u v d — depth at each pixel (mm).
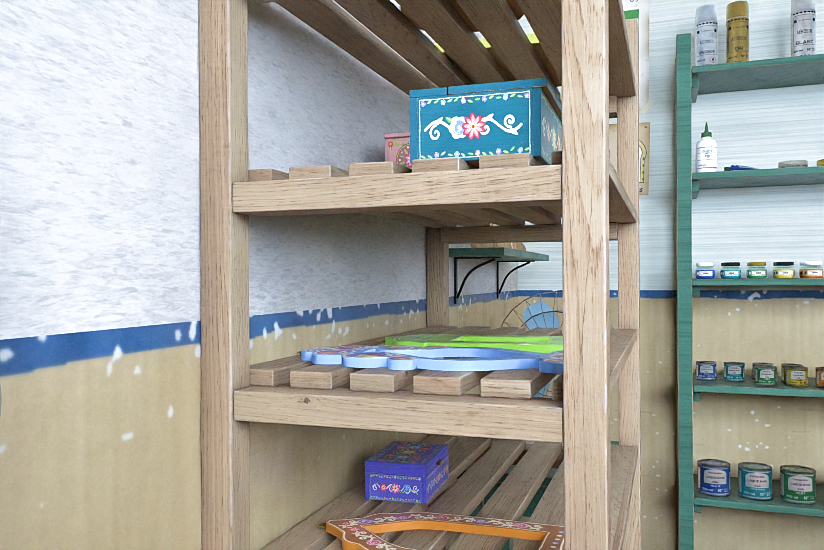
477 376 872
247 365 879
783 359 2409
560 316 2648
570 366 718
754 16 2437
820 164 2169
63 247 670
